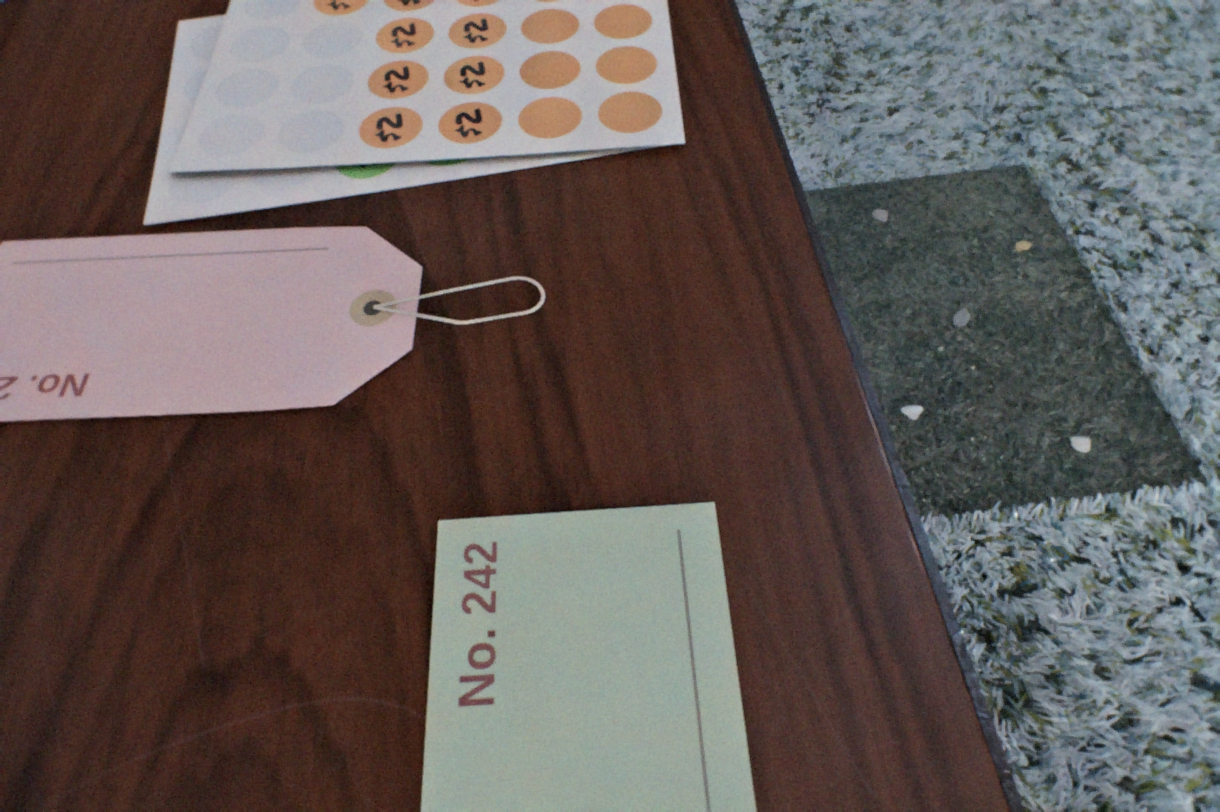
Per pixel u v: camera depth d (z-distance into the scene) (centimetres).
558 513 19.0
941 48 146.1
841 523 18.7
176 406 21.0
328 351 21.7
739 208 24.0
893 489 19.1
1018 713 87.3
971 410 106.3
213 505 19.7
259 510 19.6
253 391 21.2
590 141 25.5
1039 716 87.1
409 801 16.1
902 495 19.1
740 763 16.0
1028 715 87.3
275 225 24.6
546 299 22.6
